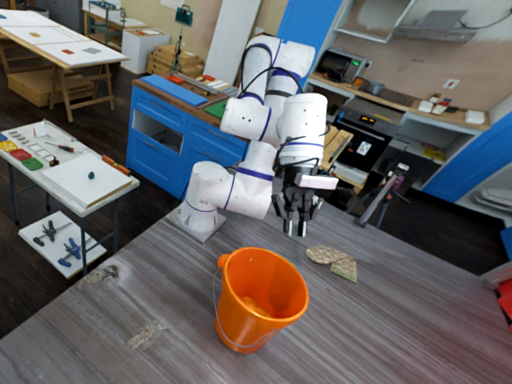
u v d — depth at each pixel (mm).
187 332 1067
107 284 1149
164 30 5798
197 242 1401
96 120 3901
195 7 5277
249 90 964
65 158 1905
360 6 4037
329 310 1256
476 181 3632
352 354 1131
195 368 982
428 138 4137
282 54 1266
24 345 943
